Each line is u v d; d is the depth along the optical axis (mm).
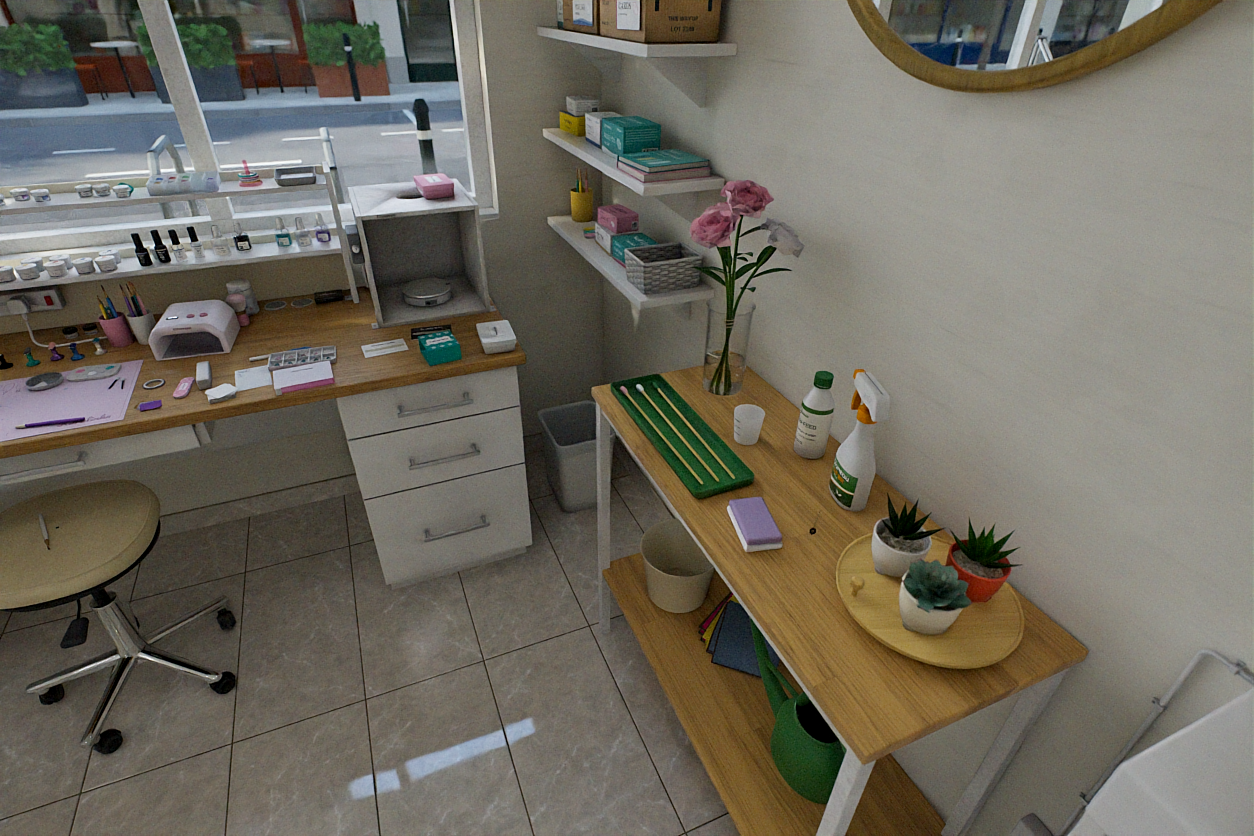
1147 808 565
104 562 1360
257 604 1931
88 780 1499
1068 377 828
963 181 908
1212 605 730
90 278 1609
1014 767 1042
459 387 1648
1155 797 558
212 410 1416
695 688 1425
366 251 1638
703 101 1461
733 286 1294
